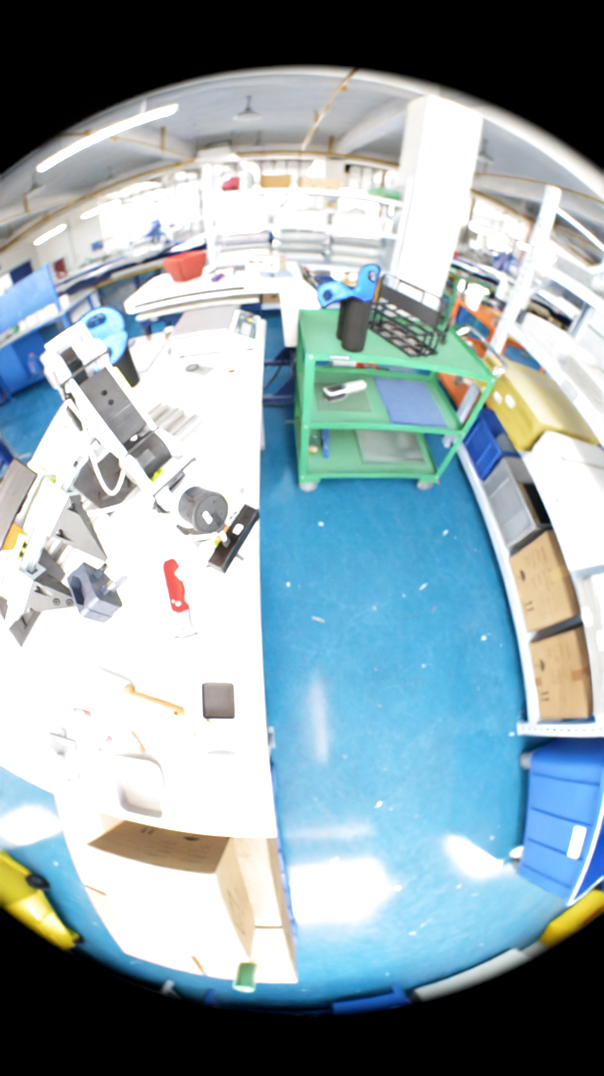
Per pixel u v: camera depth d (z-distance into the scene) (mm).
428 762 1077
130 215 4116
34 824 609
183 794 397
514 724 1137
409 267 2213
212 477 715
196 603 575
